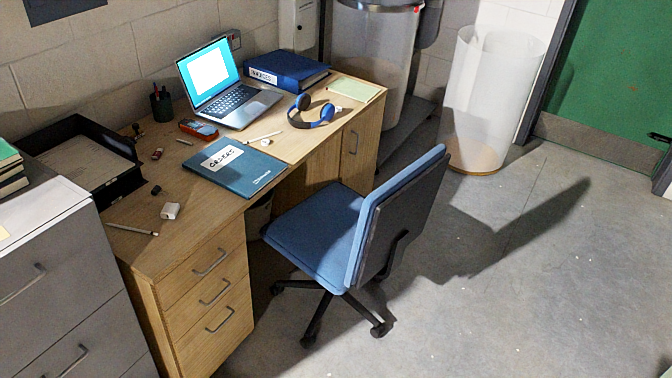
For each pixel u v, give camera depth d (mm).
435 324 2039
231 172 1573
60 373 1150
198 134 1736
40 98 1454
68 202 1027
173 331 1402
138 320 1483
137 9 1636
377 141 2320
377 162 2765
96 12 1505
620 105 2895
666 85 2692
